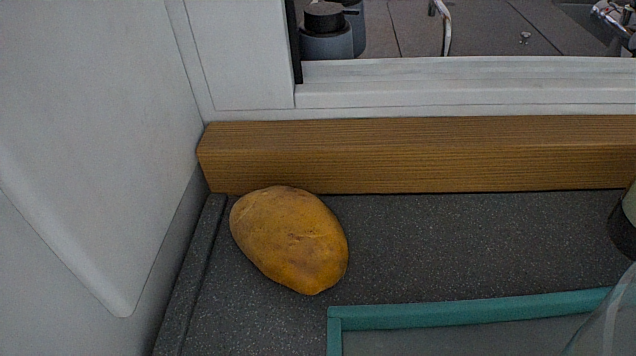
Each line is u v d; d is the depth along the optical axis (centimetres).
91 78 22.1
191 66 36.4
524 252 33.4
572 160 35.8
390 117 39.8
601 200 37.5
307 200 30.6
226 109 39.7
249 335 28.8
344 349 26.9
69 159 20.1
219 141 37.4
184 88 35.6
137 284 26.6
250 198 31.3
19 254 17.7
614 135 35.1
